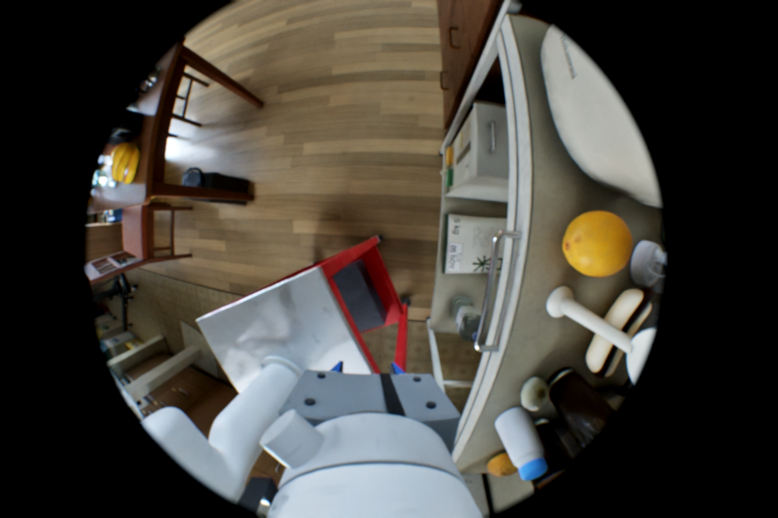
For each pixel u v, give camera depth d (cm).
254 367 41.4
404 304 103.7
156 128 46.4
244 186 112.9
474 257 84.2
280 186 113.6
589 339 21.3
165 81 42.3
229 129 113.4
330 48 96.1
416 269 109.3
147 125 45.2
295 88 103.3
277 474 77.1
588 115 11.4
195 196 74.8
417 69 92.3
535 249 21.2
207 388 129.2
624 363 20.4
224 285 131.1
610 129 9.9
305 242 116.2
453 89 62.2
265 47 100.7
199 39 105.4
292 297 36.6
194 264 134.0
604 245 13.9
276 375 35.5
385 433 6.1
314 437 5.7
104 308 192.2
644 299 15.0
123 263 154.7
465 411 33.1
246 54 103.2
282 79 103.3
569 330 21.7
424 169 101.1
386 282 89.9
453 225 85.7
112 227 107.4
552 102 15.5
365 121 101.4
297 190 112.4
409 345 116.4
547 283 21.5
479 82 37.5
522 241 22.2
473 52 36.5
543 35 15.7
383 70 95.1
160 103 44.2
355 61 96.0
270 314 38.0
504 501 47.0
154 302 154.8
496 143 41.6
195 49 107.5
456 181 65.6
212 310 137.5
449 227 86.7
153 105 43.7
